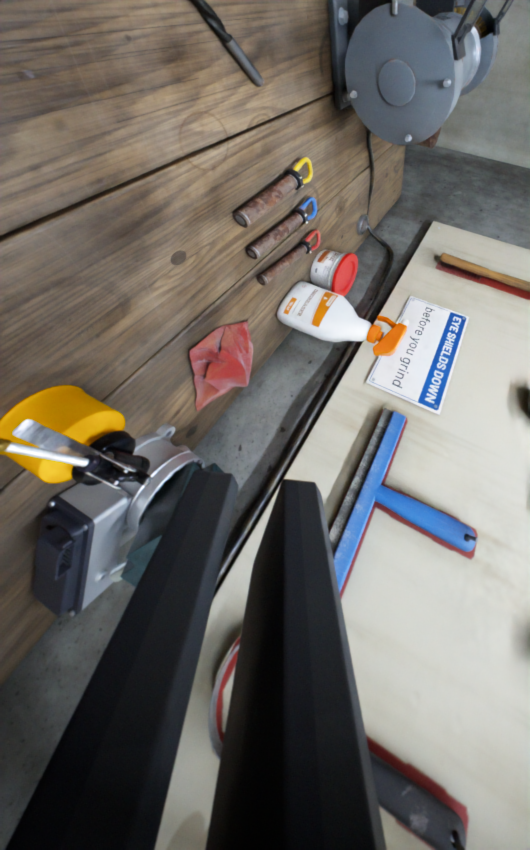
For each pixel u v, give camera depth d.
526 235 1.065
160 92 0.304
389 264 0.879
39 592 0.333
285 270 0.609
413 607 0.406
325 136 0.590
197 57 0.326
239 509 0.478
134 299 0.347
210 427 0.547
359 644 0.380
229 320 0.504
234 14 0.349
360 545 0.445
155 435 0.428
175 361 0.428
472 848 0.297
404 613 0.402
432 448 0.544
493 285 0.848
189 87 0.329
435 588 0.420
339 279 0.706
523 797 0.318
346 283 0.755
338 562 0.415
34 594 0.336
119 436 0.284
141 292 0.352
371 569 0.428
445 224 1.072
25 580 0.334
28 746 0.325
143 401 0.401
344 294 0.748
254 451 0.535
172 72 0.309
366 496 0.469
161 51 0.294
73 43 0.238
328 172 0.641
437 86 0.436
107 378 0.347
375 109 0.492
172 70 0.308
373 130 0.516
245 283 0.512
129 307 0.345
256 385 0.617
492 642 0.390
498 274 0.825
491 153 1.483
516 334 0.736
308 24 0.458
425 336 0.706
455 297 0.805
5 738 0.328
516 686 0.368
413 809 0.297
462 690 0.362
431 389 0.617
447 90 0.435
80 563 0.326
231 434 0.551
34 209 0.247
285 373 0.640
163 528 0.325
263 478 0.509
